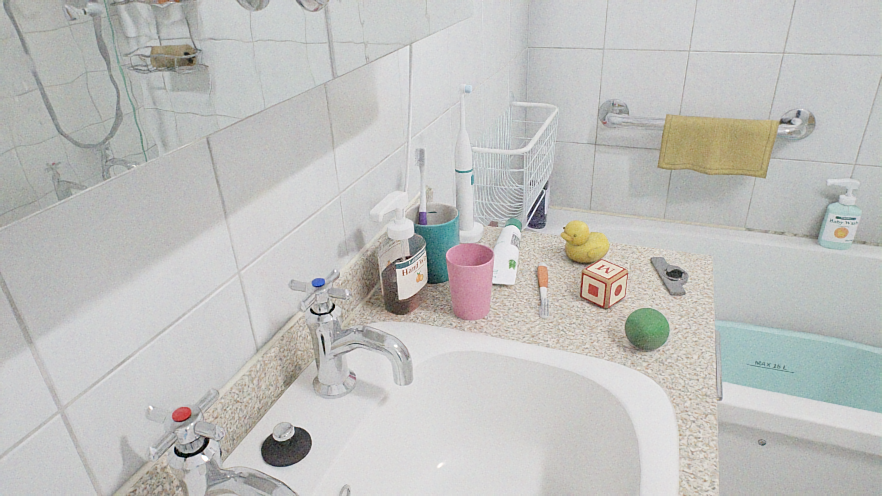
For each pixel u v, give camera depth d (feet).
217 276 1.834
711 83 4.714
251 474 1.447
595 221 5.401
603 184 5.420
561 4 4.854
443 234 2.669
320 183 2.311
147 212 1.549
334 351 1.998
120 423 1.561
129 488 1.592
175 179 1.623
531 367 2.230
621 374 2.114
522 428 2.332
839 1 4.179
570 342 2.369
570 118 5.255
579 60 5.002
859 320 4.888
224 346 1.910
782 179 4.845
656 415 1.934
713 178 5.041
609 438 2.090
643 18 4.681
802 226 4.955
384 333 1.939
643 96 4.946
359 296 2.654
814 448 3.311
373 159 2.700
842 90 4.414
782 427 3.280
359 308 2.646
